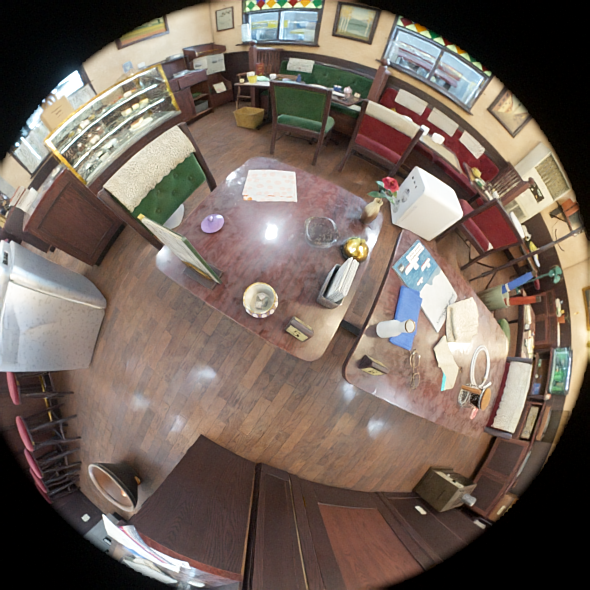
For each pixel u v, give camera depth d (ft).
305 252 1.649
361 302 3.764
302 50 2.430
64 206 1.722
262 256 1.620
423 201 3.009
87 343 2.822
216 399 3.188
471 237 3.251
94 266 3.641
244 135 5.015
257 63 2.628
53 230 1.705
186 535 0.607
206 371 3.304
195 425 3.013
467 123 2.037
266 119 5.083
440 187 2.819
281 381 3.343
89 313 2.778
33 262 1.242
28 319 1.089
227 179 1.830
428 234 3.921
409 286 1.614
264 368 3.385
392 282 1.635
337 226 1.736
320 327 1.508
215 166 4.520
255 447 2.982
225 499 1.537
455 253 4.342
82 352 2.663
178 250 1.082
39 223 1.250
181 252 1.090
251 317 1.499
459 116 2.047
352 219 1.772
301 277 1.594
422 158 4.086
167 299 3.573
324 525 1.367
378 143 3.438
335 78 3.332
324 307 1.546
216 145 4.826
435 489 1.920
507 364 1.486
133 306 3.485
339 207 1.799
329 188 1.860
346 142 5.215
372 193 1.319
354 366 1.446
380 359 1.466
